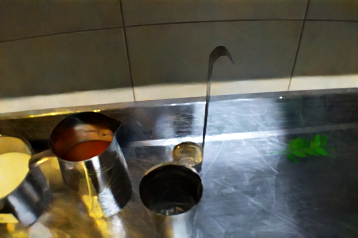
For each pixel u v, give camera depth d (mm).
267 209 535
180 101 585
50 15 458
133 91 583
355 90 602
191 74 567
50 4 445
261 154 621
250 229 510
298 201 543
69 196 561
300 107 613
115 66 540
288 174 585
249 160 612
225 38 519
